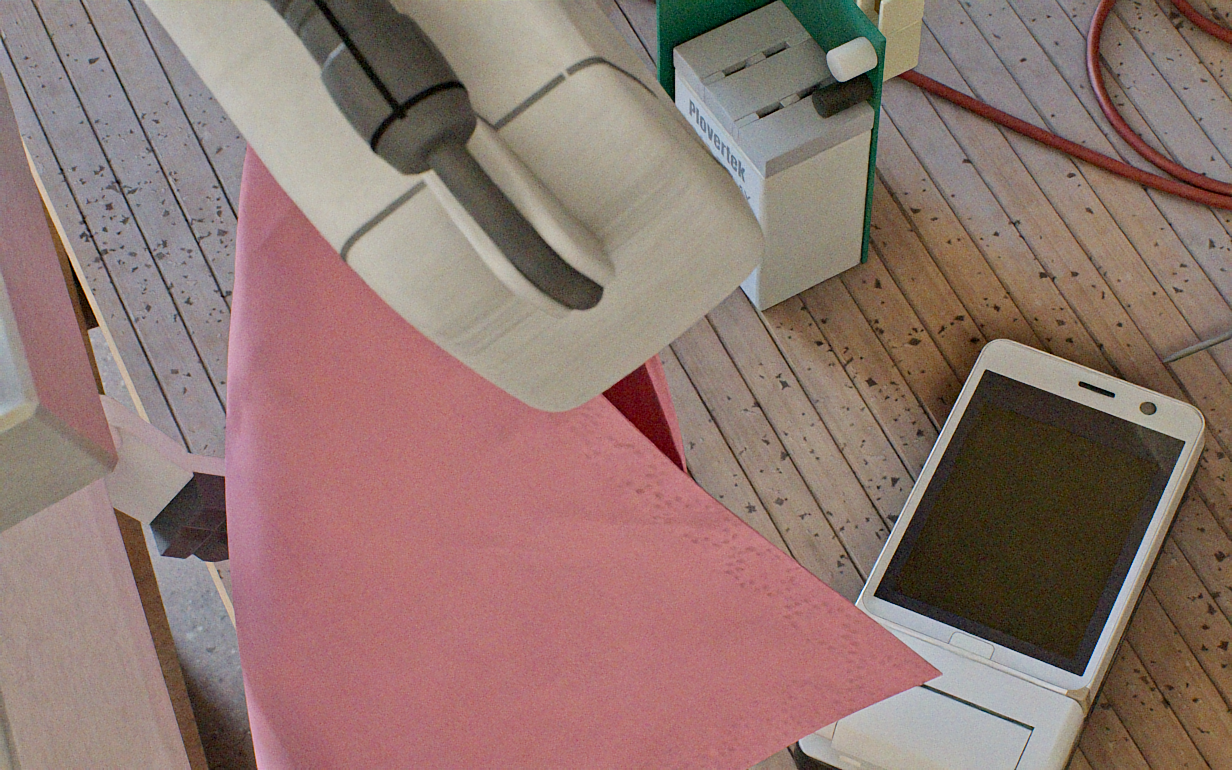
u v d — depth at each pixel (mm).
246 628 582
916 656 523
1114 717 718
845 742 695
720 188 338
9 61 845
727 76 753
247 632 583
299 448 520
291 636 560
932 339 784
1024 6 850
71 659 555
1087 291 792
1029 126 820
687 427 769
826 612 517
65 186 819
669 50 765
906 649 522
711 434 768
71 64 844
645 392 499
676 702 540
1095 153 814
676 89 770
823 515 753
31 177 474
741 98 749
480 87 306
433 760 561
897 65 741
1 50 848
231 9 312
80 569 572
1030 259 798
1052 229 804
